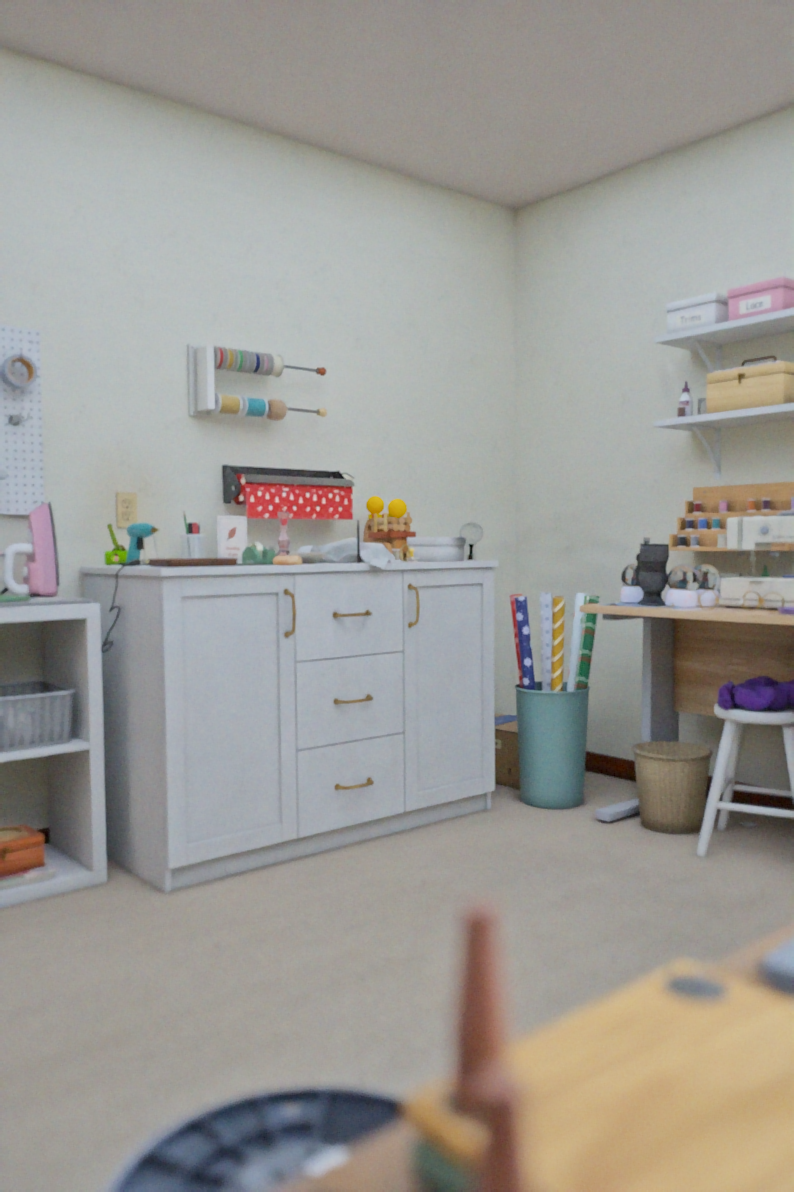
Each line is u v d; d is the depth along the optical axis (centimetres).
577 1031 82.8
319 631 289.7
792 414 312.2
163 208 314.2
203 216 323.6
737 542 298.2
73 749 263.6
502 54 286.8
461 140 347.3
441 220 392.6
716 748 353.4
